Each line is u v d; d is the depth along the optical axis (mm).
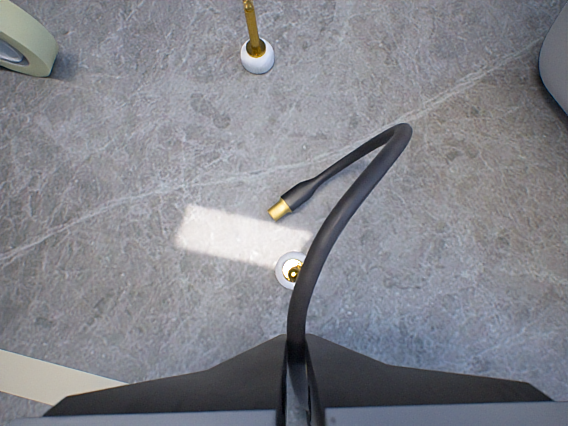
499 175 175
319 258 79
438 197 173
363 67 188
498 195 173
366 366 57
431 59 189
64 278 165
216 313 162
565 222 170
